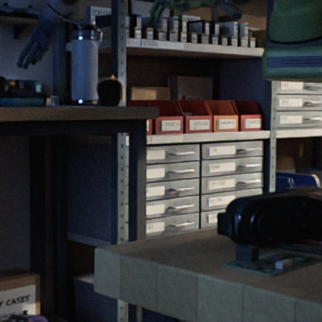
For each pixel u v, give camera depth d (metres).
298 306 0.447
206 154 2.661
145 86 2.882
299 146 3.594
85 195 2.546
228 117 2.747
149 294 0.548
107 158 2.444
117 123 2.057
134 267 0.560
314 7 1.799
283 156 3.512
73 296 2.707
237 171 2.784
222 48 2.653
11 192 2.529
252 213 0.587
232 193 2.773
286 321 0.454
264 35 2.930
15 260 2.558
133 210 2.128
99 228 2.496
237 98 3.036
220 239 0.634
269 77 1.851
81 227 2.573
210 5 1.960
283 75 1.830
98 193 2.491
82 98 2.197
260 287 0.473
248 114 2.932
